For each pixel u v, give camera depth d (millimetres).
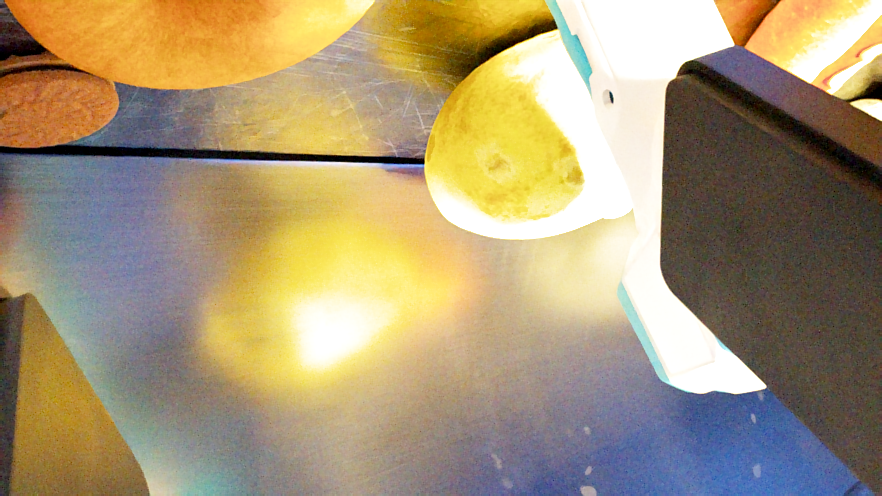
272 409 321
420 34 318
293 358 338
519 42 356
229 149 354
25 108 248
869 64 602
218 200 347
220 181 352
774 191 73
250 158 398
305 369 340
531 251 494
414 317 398
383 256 402
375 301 385
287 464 315
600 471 446
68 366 74
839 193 66
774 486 572
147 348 296
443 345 404
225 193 351
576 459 437
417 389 379
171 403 294
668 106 85
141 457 278
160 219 323
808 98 73
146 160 331
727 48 82
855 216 65
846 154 66
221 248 337
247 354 324
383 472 345
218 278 330
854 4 359
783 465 595
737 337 88
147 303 304
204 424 299
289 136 363
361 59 320
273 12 206
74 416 71
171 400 294
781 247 75
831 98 72
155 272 312
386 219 415
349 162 415
